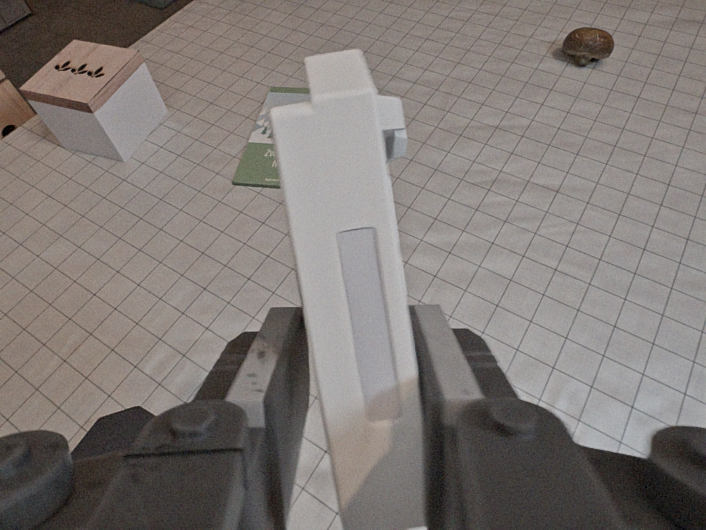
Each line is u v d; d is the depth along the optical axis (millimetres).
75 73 547
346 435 68
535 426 51
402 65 651
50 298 486
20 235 537
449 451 57
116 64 550
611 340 413
